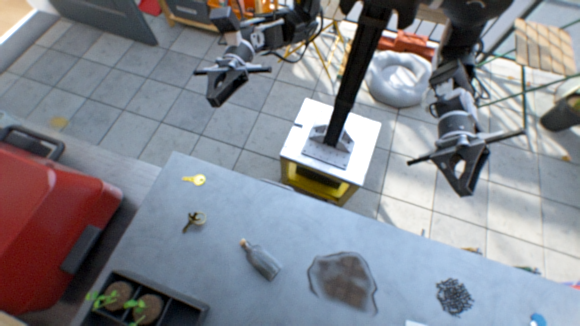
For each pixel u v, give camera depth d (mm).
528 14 1491
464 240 1368
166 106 1731
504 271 524
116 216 670
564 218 1416
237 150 1592
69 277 563
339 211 576
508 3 397
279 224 564
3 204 467
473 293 507
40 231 480
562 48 1327
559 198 1463
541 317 488
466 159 399
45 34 2019
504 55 1622
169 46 1962
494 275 521
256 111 1714
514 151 1588
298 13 661
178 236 553
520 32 1374
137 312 430
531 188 1488
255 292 509
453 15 452
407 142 1615
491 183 1501
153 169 725
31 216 462
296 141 1085
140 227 561
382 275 521
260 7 1623
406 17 467
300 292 509
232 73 473
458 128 429
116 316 461
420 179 1512
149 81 1821
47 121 1682
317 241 549
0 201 469
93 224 583
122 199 689
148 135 1637
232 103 1745
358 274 522
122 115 1701
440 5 443
